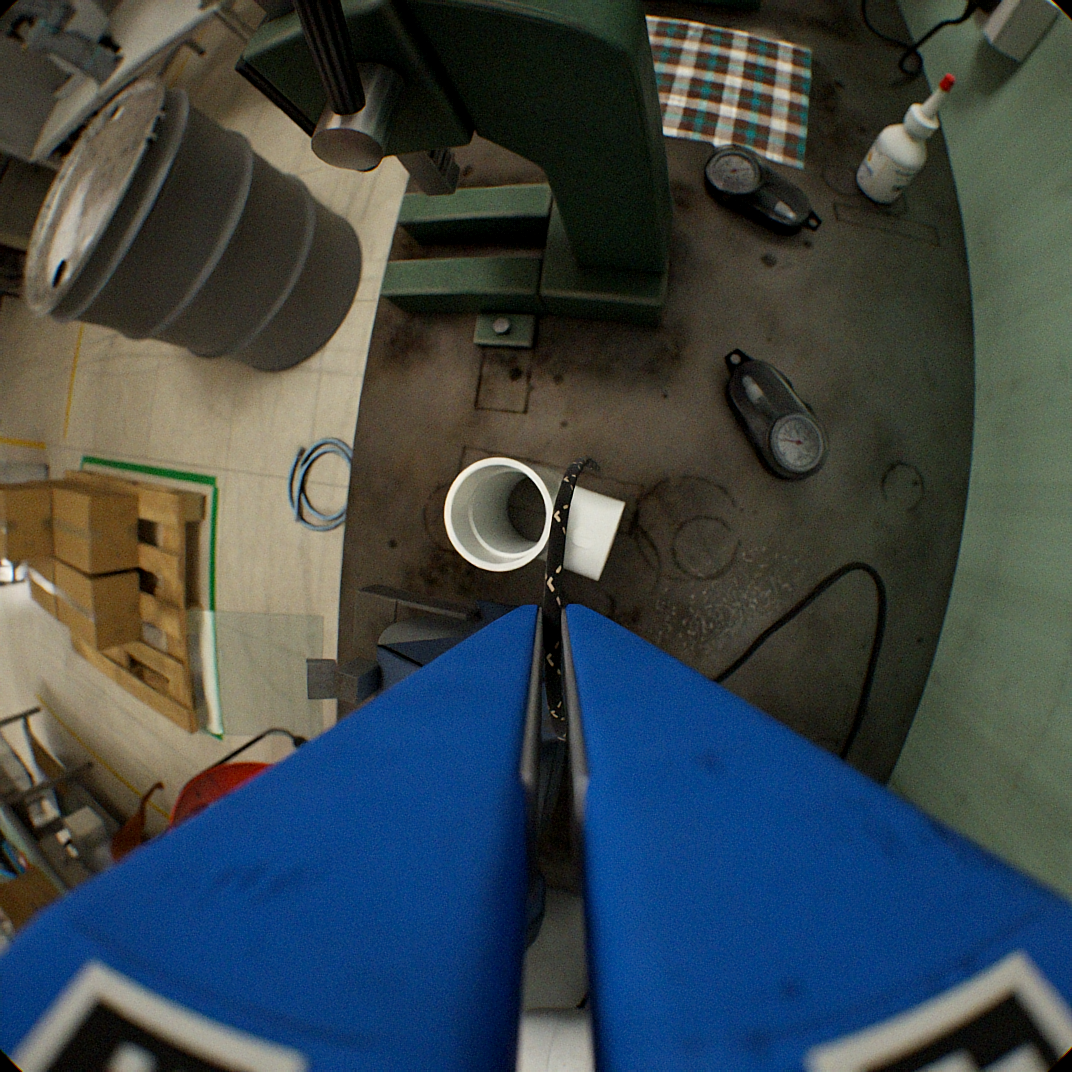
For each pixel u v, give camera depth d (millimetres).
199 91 1501
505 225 395
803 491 397
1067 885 118
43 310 587
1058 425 223
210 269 823
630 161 209
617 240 307
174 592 1481
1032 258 224
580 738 60
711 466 415
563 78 150
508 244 437
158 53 728
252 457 1479
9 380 2121
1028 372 257
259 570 1508
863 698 391
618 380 427
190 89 1520
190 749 1732
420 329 465
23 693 2403
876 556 384
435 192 292
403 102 164
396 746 55
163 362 1579
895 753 388
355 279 1320
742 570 416
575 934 438
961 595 350
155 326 863
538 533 456
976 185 277
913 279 346
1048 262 204
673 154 389
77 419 1797
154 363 1595
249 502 1496
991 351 310
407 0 103
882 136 268
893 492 375
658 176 229
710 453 414
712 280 398
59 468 1879
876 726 393
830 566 396
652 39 369
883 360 366
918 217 333
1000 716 254
